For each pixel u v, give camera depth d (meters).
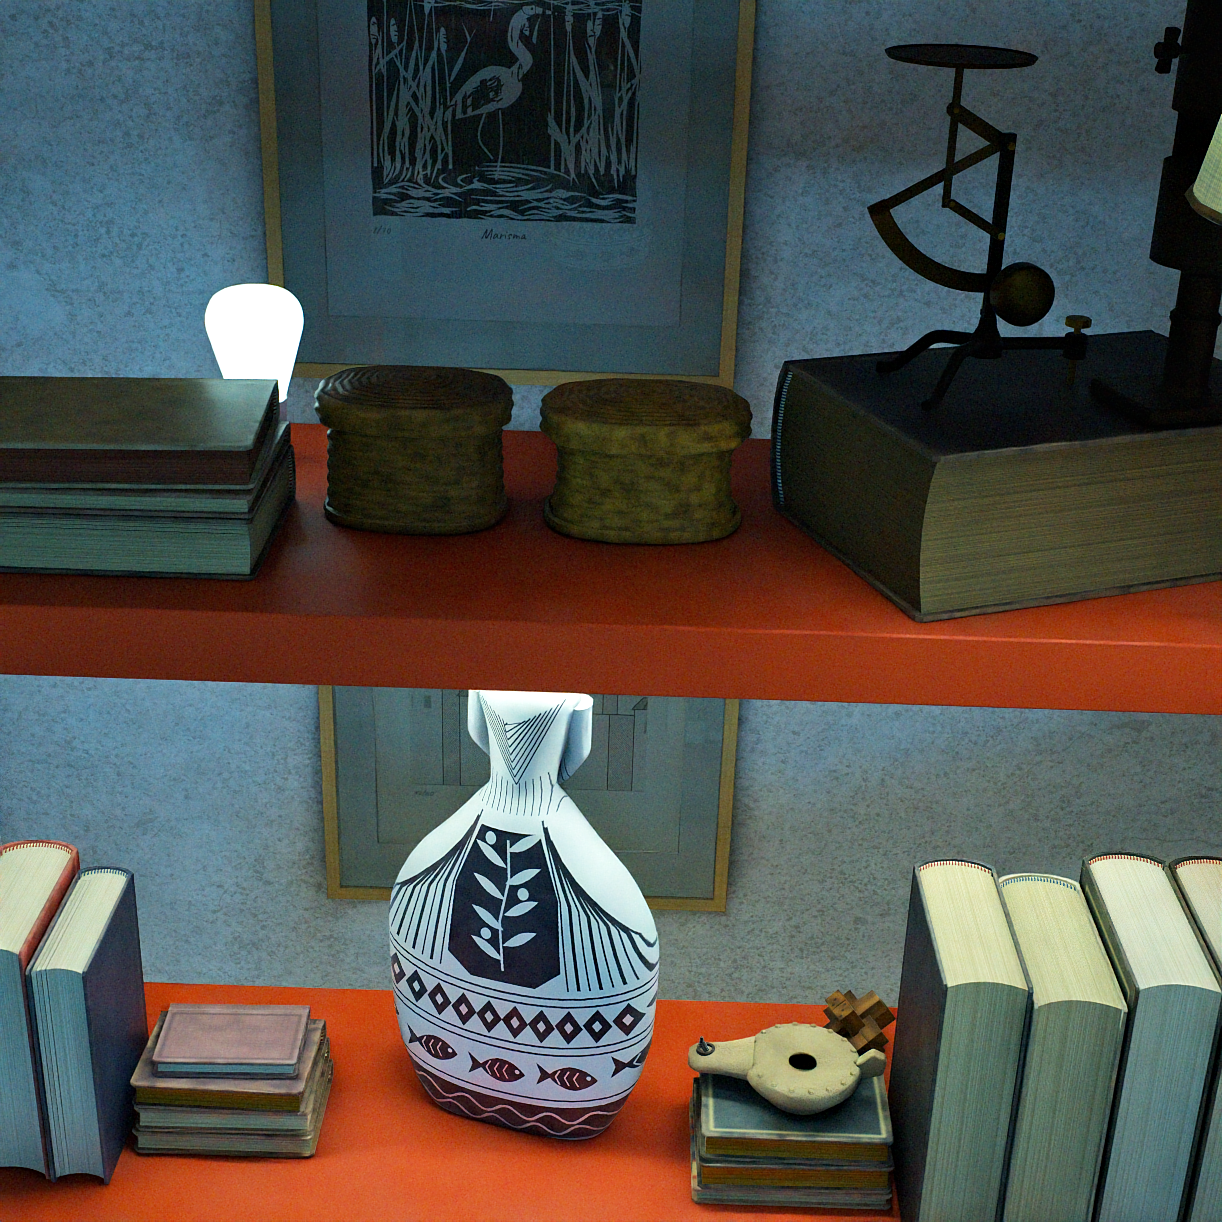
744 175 2.074
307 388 2.234
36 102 2.099
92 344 2.216
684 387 1.033
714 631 0.917
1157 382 0.986
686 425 0.988
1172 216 0.924
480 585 0.957
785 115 2.092
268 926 2.557
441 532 1.016
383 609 0.926
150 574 0.953
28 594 0.930
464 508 1.015
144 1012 1.251
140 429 0.952
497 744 1.131
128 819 2.489
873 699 0.931
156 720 2.426
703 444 0.990
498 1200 1.171
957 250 2.152
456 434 0.993
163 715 2.423
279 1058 1.190
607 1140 1.226
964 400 0.976
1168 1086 1.082
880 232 0.954
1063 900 1.157
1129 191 2.121
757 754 2.432
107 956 1.152
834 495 1.006
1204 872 1.164
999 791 2.450
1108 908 1.123
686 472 1.004
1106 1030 1.064
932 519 0.920
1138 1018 1.056
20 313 2.202
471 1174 1.193
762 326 2.193
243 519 0.941
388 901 2.537
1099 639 0.918
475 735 1.154
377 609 0.925
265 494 0.976
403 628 0.919
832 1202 1.175
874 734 2.417
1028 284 0.951
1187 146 0.946
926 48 0.946
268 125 2.059
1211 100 0.892
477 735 1.154
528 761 1.126
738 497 1.088
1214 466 0.972
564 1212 1.163
